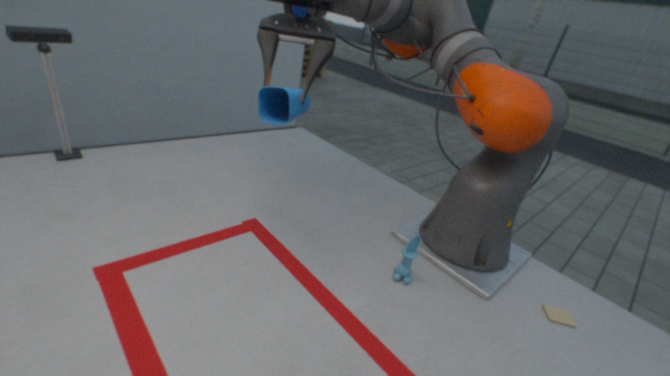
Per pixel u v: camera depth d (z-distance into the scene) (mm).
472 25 822
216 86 3116
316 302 645
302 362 531
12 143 2315
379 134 4318
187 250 709
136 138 2848
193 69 2907
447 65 809
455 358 588
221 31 2921
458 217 795
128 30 2468
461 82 721
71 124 2494
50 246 653
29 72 2209
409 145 4130
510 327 677
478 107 674
